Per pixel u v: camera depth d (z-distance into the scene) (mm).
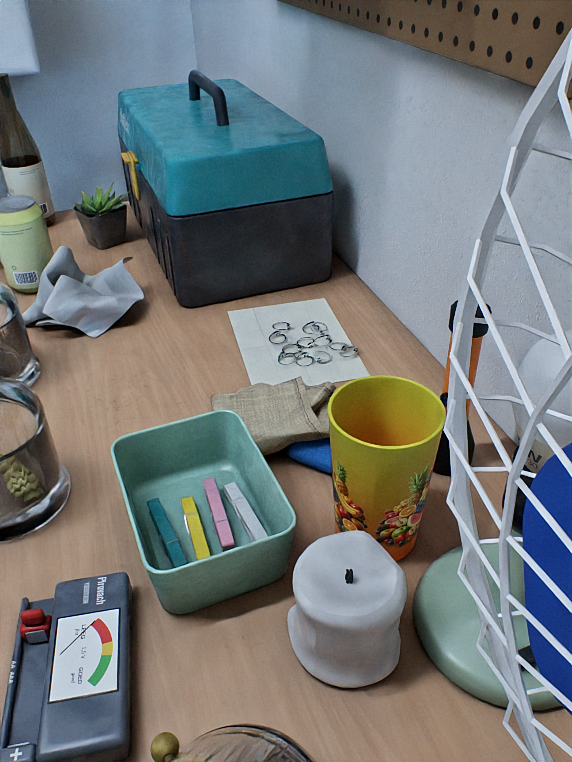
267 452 582
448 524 529
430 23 563
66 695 398
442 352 711
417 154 674
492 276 591
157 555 507
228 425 566
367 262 855
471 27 510
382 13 638
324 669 416
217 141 773
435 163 644
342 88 817
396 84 685
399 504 455
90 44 1505
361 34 738
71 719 387
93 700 396
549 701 401
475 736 394
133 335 775
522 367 333
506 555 154
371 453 425
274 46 1027
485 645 421
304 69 926
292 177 775
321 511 544
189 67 1598
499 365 610
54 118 1567
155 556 506
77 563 507
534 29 445
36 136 1577
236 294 833
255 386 673
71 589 461
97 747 375
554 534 190
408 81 661
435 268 687
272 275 836
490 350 620
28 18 1137
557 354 316
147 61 1562
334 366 712
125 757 385
